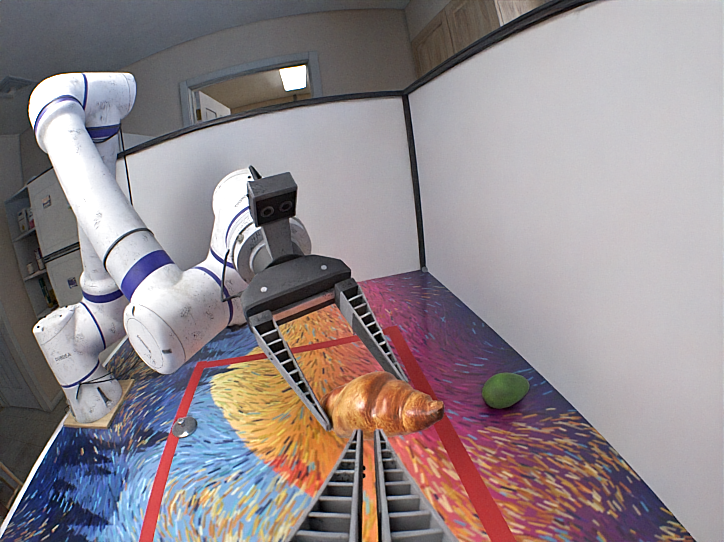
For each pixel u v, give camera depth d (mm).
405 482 100
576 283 453
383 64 1795
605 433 382
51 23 495
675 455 216
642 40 178
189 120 1678
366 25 1665
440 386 626
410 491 99
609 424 374
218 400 652
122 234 310
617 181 319
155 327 279
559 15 286
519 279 633
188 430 545
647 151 250
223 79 1671
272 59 1646
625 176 302
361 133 1052
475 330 804
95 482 364
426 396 192
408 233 1218
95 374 571
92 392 545
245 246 317
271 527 350
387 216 1179
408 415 180
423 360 722
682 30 115
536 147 477
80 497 312
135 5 795
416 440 501
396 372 245
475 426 504
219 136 953
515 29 382
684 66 140
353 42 1703
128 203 342
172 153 931
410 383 652
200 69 1570
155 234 1016
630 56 210
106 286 603
